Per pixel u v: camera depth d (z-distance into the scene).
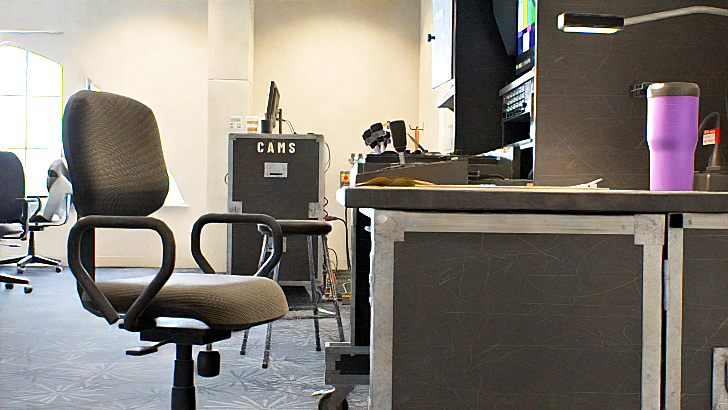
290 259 6.546
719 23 1.961
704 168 1.961
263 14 9.756
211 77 9.195
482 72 3.238
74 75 9.724
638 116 1.956
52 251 9.697
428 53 8.917
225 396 3.577
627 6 1.954
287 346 4.774
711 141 1.781
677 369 1.582
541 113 1.949
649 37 1.956
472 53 3.236
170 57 9.726
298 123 9.775
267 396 3.587
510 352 1.574
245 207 6.533
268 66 9.761
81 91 2.564
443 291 1.570
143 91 9.719
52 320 5.614
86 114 2.515
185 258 9.732
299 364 4.273
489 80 3.239
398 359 1.568
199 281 2.525
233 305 2.386
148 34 9.717
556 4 1.949
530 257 1.575
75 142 2.479
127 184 2.637
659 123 1.598
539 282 1.575
